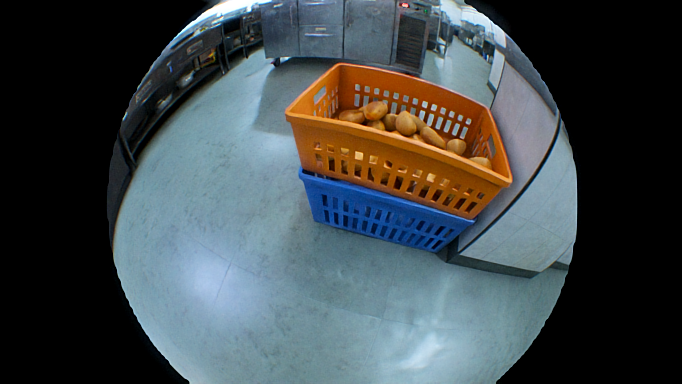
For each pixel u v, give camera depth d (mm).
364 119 644
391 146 420
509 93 379
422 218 596
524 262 555
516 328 515
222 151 1069
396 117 638
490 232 498
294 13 1113
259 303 660
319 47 1427
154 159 1096
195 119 1315
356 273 734
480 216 557
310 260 758
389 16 1002
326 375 521
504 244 517
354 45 1341
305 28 1262
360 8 995
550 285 573
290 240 798
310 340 598
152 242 740
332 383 502
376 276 728
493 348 496
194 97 1601
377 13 1006
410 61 1324
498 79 1534
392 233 812
